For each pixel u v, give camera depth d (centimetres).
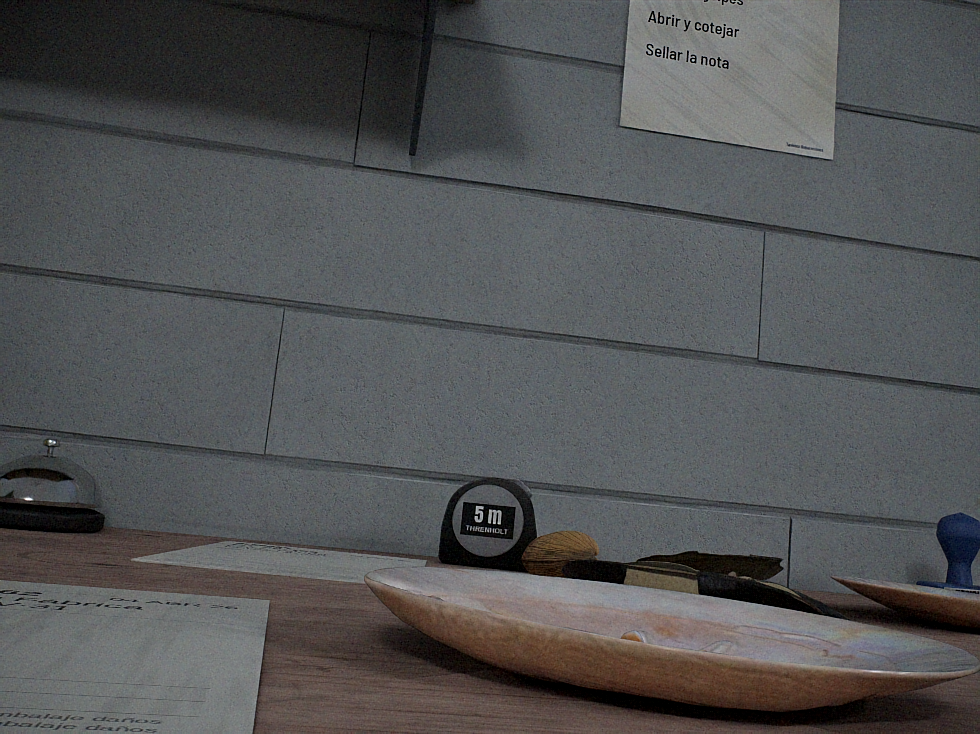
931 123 89.4
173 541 63.3
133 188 76.4
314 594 40.5
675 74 85.4
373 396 77.2
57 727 15.9
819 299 84.7
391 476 76.6
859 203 86.7
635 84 84.7
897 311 85.8
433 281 79.3
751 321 83.3
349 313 78.0
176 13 79.1
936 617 53.1
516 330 80.0
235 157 78.1
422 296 78.9
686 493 80.2
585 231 82.0
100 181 76.1
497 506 67.9
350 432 76.5
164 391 74.6
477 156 81.5
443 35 82.7
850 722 23.9
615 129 83.9
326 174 79.1
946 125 89.6
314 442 75.9
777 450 82.1
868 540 82.2
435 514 76.6
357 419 76.7
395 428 77.1
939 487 84.0
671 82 85.2
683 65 85.7
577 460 79.1
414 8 82.6
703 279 83.1
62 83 76.8
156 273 75.8
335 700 20.6
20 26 76.9
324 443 76.0
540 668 22.7
